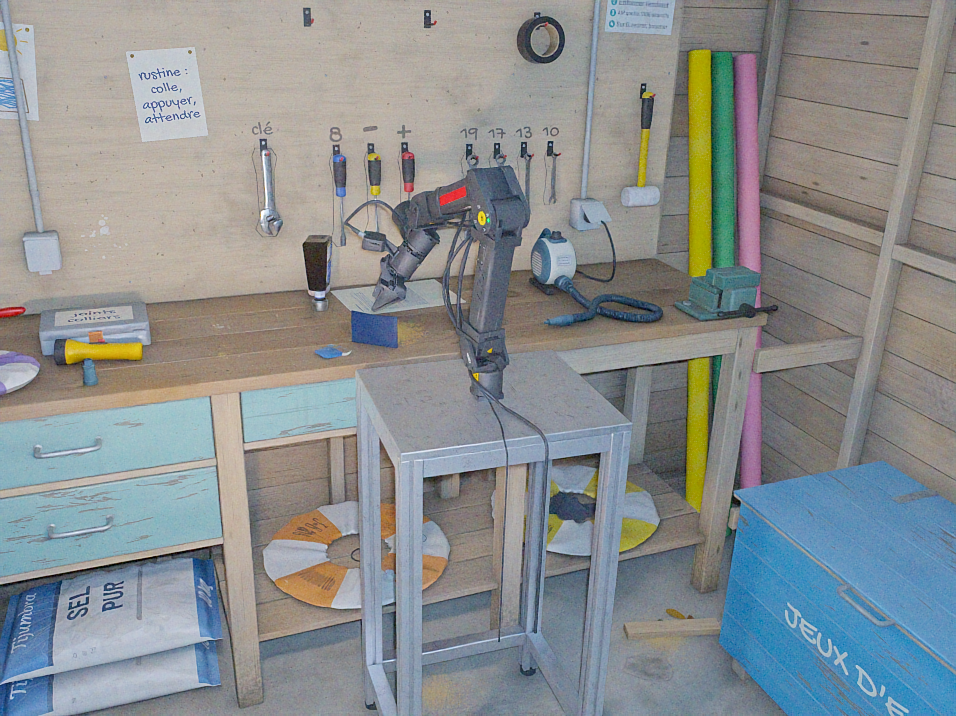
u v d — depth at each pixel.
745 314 2.186
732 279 2.190
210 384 1.833
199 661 2.219
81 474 1.813
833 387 2.668
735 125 2.788
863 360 2.482
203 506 1.938
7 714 2.057
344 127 2.279
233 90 2.150
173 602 2.205
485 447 1.598
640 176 2.601
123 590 2.249
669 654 2.396
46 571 1.864
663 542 2.542
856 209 2.505
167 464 1.875
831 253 2.613
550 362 1.944
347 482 2.735
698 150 2.637
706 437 2.819
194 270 2.269
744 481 2.870
